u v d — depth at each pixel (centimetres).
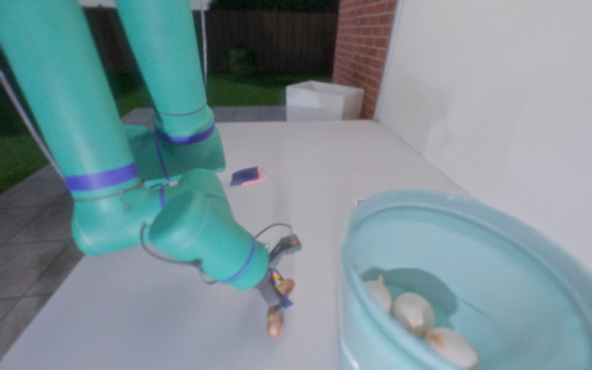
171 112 56.4
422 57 116.4
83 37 33.1
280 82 704.4
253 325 50.1
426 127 115.9
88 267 61.3
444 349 37.9
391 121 148.9
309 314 52.2
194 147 64.4
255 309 52.9
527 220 71.8
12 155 282.0
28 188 224.2
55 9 30.0
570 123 60.4
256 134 141.3
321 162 112.7
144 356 45.0
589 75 56.4
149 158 63.9
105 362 44.1
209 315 51.6
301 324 50.4
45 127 33.0
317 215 80.3
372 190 93.6
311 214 80.7
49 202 207.1
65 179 36.4
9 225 182.5
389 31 171.9
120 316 51.1
